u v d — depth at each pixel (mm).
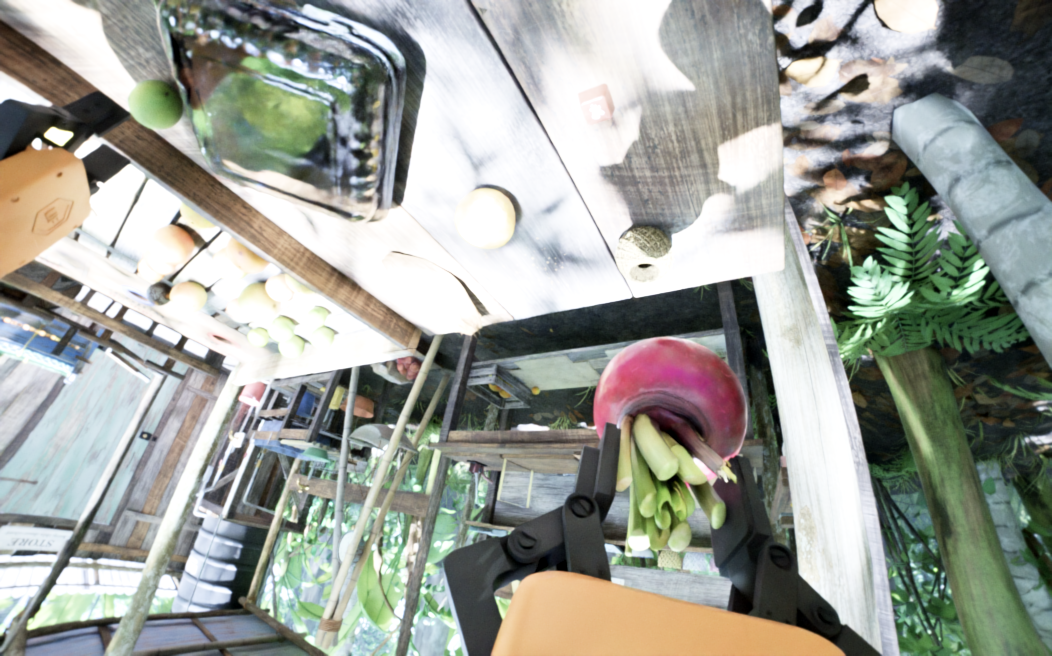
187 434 3763
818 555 367
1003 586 890
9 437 2496
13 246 217
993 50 581
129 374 3345
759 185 355
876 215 1045
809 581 366
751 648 81
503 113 331
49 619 3548
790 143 1045
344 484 2378
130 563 3332
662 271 410
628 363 192
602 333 2234
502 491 2259
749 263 452
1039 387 1289
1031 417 1487
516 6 251
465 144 365
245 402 4205
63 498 2718
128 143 350
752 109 291
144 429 3397
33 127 201
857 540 355
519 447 1675
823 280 1425
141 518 3206
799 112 946
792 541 1843
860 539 356
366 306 637
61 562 1962
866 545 355
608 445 146
